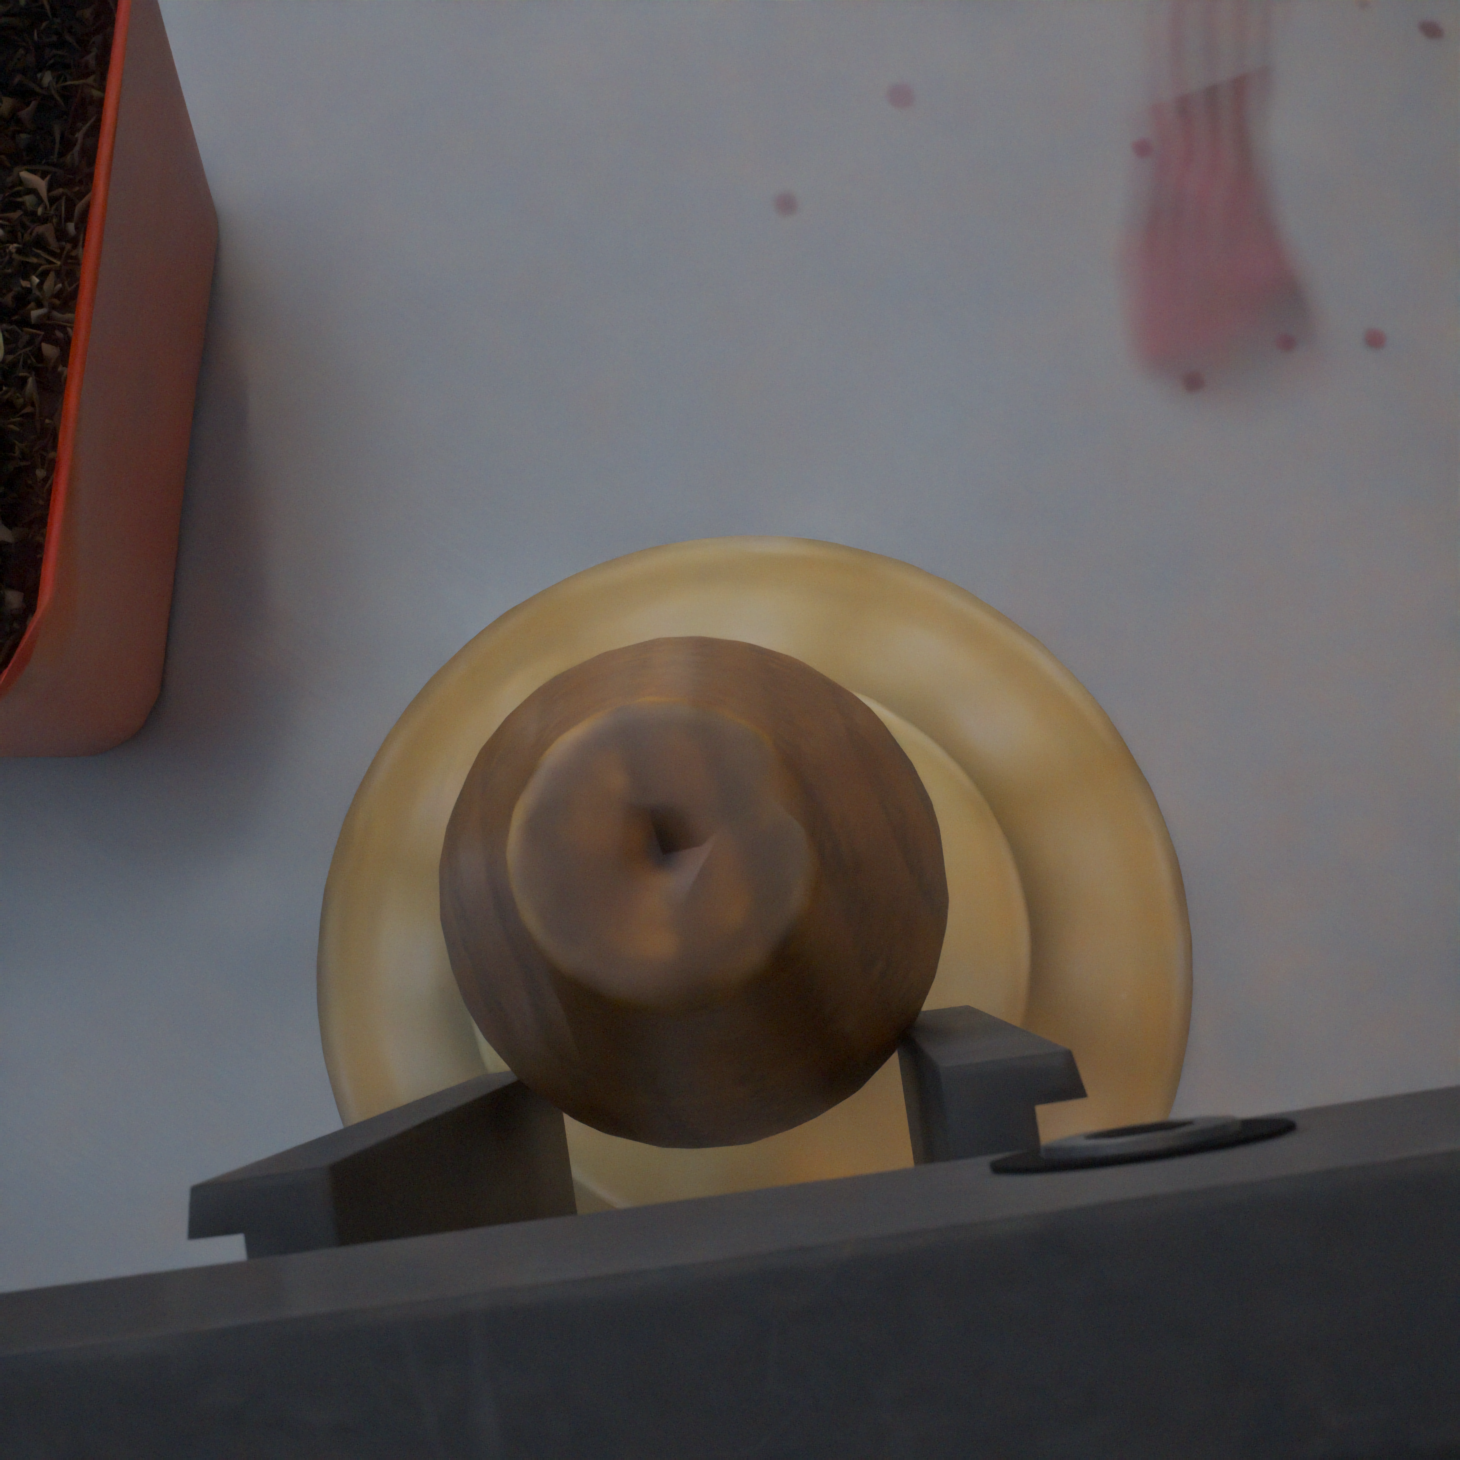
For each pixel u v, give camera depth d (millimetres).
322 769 280
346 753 281
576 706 130
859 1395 66
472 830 133
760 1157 220
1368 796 278
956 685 264
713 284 285
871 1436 66
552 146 287
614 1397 66
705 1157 220
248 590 283
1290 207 284
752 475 283
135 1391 67
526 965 126
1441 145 285
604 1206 234
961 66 287
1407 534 280
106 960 279
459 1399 66
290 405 285
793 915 119
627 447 283
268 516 283
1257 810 278
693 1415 66
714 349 284
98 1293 80
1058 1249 66
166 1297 76
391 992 265
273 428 284
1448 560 280
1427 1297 66
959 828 224
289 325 286
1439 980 276
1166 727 279
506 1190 139
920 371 283
